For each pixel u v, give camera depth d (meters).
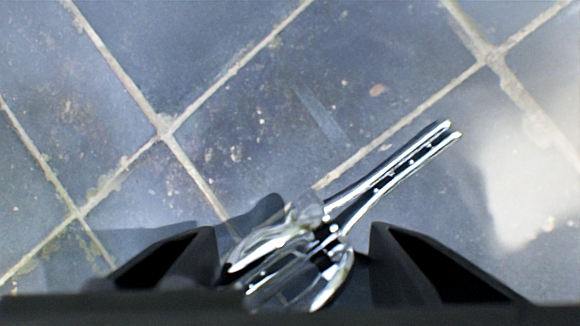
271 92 0.131
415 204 0.123
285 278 0.083
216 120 0.137
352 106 0.125
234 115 0.135
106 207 0.151
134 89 0.143
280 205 0.133
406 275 0.068
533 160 0.113
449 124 0.111
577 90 0.109
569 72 0.109
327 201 0.129
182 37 0.137
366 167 0.125
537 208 0.114
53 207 0.157
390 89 0.121
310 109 0.128
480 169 0.117
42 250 0.160
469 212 0.119
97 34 0.145
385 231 0.090
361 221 0.127
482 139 0.116
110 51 0.144
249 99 0.133
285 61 0.129
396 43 0.120
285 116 0.130
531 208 0.115
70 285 0.158
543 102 0.112
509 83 0.113
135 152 0.146
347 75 0.124
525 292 0.117
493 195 0.117
